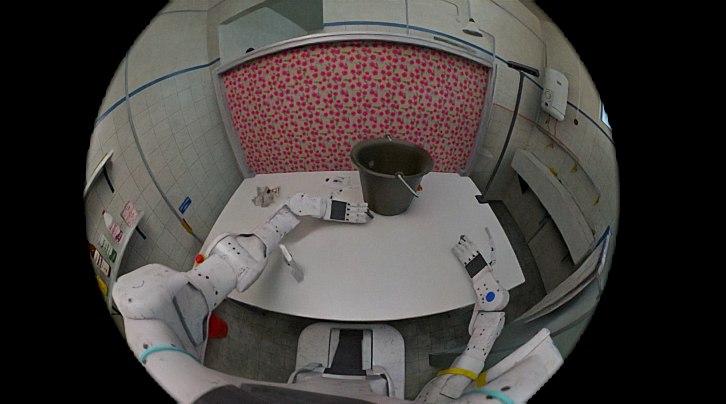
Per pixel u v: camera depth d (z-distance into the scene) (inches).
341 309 16.75
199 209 38.52
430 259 20.94
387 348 21.59
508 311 29.32
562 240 24.54
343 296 17.98
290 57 20.93
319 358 20.30
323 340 23.16
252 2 17.17
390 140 28.28
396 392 14.09
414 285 18.44
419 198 30.19
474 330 10.56
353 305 17.10
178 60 15.74
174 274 4.60
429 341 30.49
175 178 28.22
